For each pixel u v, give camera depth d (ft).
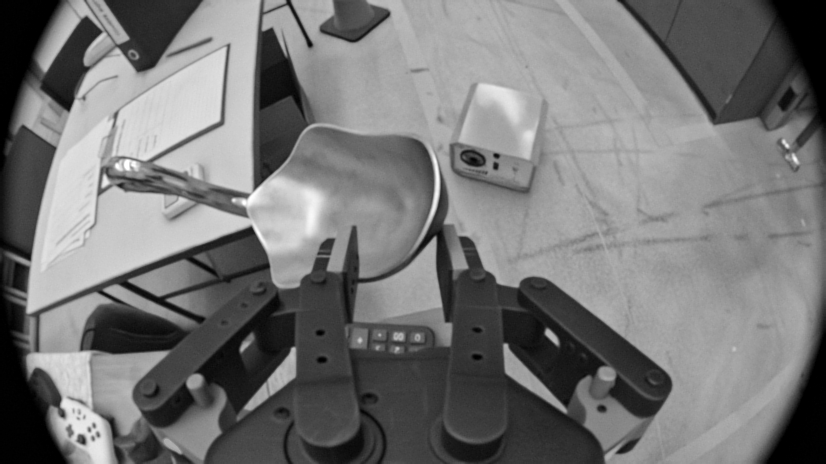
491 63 4.844
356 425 0.194
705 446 2.584
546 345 0.376
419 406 0.240
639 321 3.303
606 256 3.623
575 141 4.209
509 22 5.198
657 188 3.846
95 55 2.422
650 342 3.197
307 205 0.764
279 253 0.740
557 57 4.801
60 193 1.783
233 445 0.195
